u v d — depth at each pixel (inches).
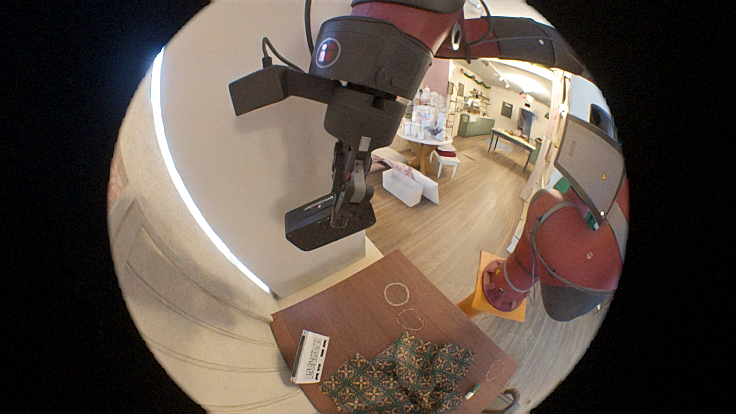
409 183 80.27
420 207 76.18
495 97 194.47
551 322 20.59
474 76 149.63
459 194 84.12
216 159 6.89
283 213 12.33
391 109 4.46
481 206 75.73
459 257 53.72
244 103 3.24
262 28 3.46
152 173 2.56
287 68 3.58
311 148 10.81
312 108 9.10
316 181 12.63
